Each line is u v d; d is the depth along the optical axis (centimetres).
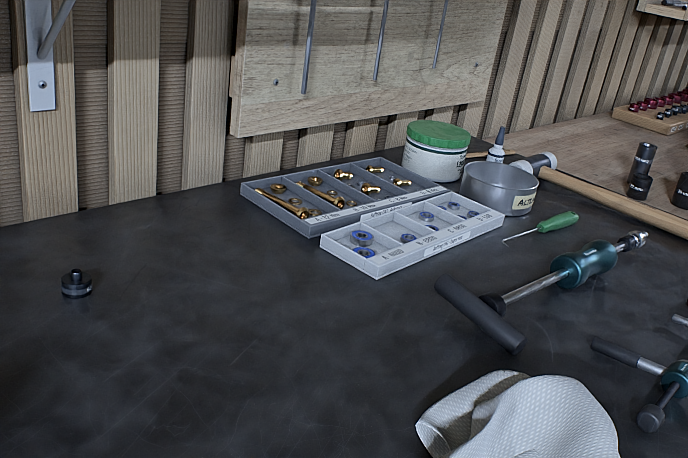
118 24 69.0
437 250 76.2
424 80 102.2
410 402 52.6
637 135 146.4
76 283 58.5
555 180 100.7
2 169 68.5
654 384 59.4
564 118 149.4
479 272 73.9
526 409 44.1
